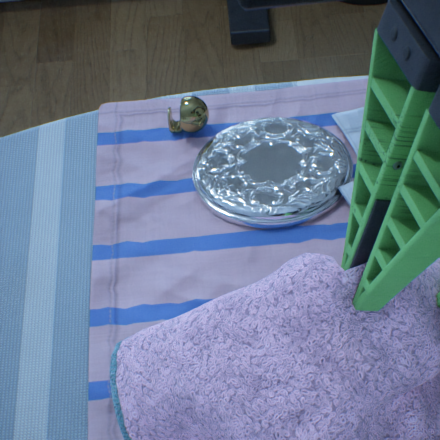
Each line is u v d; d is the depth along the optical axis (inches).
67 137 26.31
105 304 22.82
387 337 18.40
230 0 90.14
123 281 23.21
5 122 84.32
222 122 26.29
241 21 88.22
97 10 93.07
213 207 24.21
